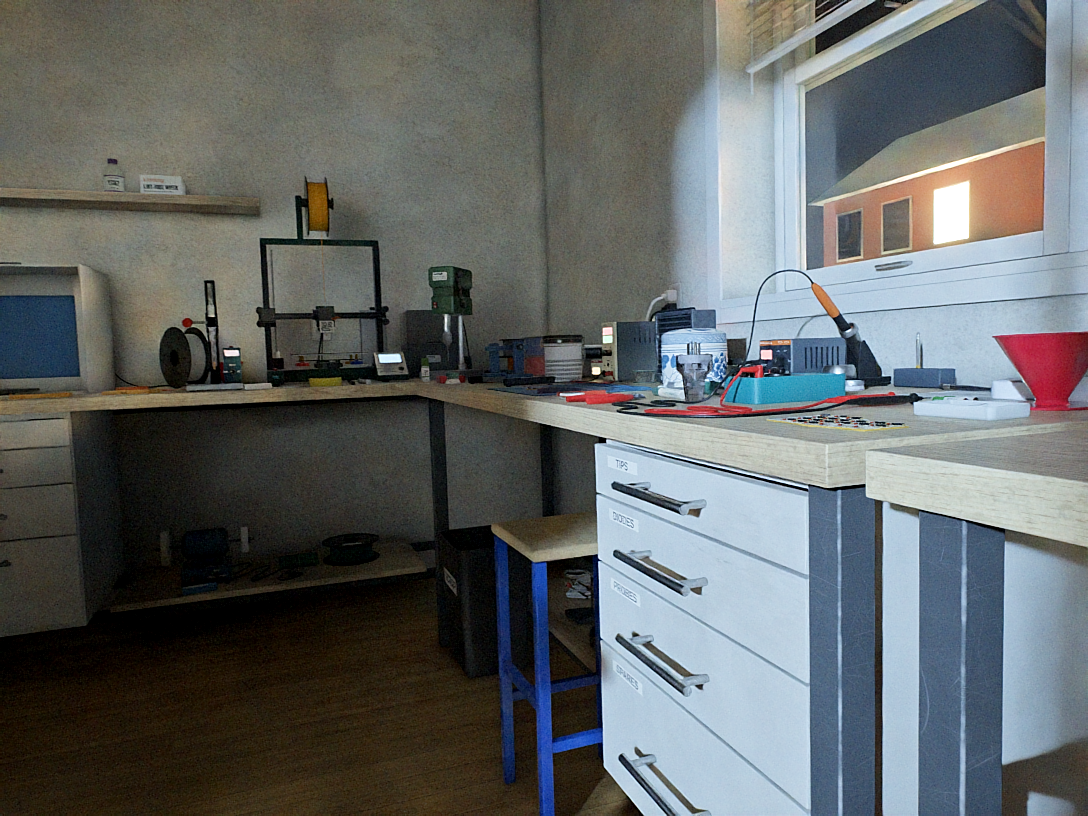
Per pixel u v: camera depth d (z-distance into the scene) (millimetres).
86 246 2556
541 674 1295
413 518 3003
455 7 2949
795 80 1882
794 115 1892
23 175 2482
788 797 708
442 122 2956
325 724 1795
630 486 898
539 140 3100
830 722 645
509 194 3068
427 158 2943
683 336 1326
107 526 2354
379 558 2673
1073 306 1099
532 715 1808
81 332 2389
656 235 2251
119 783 1569
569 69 2802
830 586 636
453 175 2983
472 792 1497
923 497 502
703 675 826
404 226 2927
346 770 1592
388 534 2971
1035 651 771
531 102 3079
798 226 1912
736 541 763
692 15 2004
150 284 2630
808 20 1891
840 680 632
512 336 3106
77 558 2004
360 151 2853
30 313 2344
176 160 2637
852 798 643
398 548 2804
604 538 1073
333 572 2515
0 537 1940
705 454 754
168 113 2621
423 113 2928
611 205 2529
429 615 2528
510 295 3093
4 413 1903
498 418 3104
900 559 700
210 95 2664
